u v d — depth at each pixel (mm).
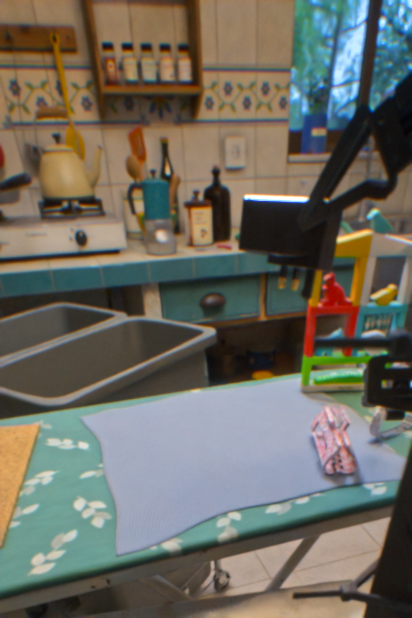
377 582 186
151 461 557
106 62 1479
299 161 1892
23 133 1551
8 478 527
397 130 300
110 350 1095
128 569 435
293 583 1677
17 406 814
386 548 172
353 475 523
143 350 1157
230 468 541
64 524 467
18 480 523
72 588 425
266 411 655
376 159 1989
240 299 1642
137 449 579
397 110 294
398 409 432
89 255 1536
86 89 1564
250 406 668
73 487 518
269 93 1729
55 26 1441
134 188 1425
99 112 1611
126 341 1122
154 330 1111
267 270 1581
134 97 1615
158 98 1637
